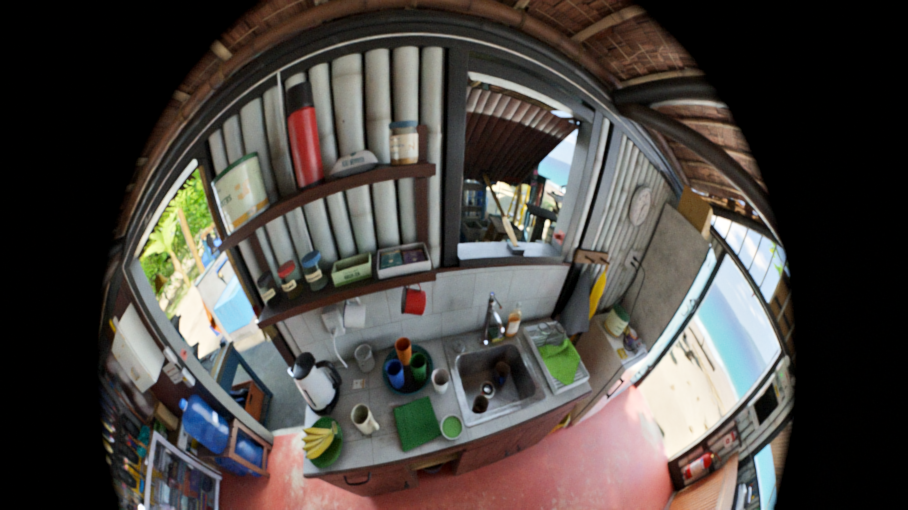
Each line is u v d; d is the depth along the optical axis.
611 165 0.528
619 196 0.668
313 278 0.528
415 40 0.203
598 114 0.361
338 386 0.817
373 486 1.030
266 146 0.278
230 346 1.096
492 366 1.144
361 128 0.378
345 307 0.640
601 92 0.287
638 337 1.214
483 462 1.277
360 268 0.565
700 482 0.685
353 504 1.297
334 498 1.299
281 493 1.221
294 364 0.693
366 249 0.658
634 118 0.270
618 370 1.085
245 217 0.286
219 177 0.164
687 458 0.993
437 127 0.429
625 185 0.607
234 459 0.876
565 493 1.357
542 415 0.838
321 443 0.688
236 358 1.179
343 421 0.795
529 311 1.106
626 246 0.939
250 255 0.471
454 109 0.390
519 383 1.061
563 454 1.544
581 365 0.943
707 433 0.755
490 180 0.983
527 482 1.435
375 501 1.332
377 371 0.940
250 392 1.400
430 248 0.727
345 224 0.574
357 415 0.764
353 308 0.652
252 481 1.196
